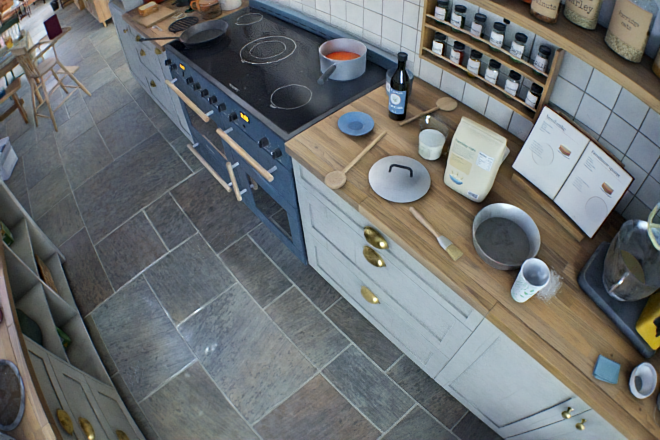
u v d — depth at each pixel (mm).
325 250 1613
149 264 2038
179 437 1469
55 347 1211
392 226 1067
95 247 2103
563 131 994
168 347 1748
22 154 2709
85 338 1604
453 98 1410
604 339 826
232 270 2020
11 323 851
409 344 1534
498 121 1307
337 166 1203
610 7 735
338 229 1405
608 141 979
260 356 1739
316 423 1545
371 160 1216
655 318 731
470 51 1218
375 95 1417
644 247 854
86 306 1858
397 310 1400
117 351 1712
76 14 4927
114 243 2122
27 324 1146
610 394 730
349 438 1500
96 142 2704
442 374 1433
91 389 1205
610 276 821
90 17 4642
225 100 1505
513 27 1028
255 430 1519
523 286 853
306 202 1469
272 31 1753
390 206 1108
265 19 1847
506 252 999
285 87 1452
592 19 718
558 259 985
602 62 660
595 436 829
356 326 1830
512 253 996
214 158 2125
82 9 5024
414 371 1684
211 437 1483
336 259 1575
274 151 1341
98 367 1518
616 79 654
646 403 688
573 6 727
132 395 1578
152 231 2174
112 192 2371
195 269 2023
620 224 1047
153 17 1993
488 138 965
